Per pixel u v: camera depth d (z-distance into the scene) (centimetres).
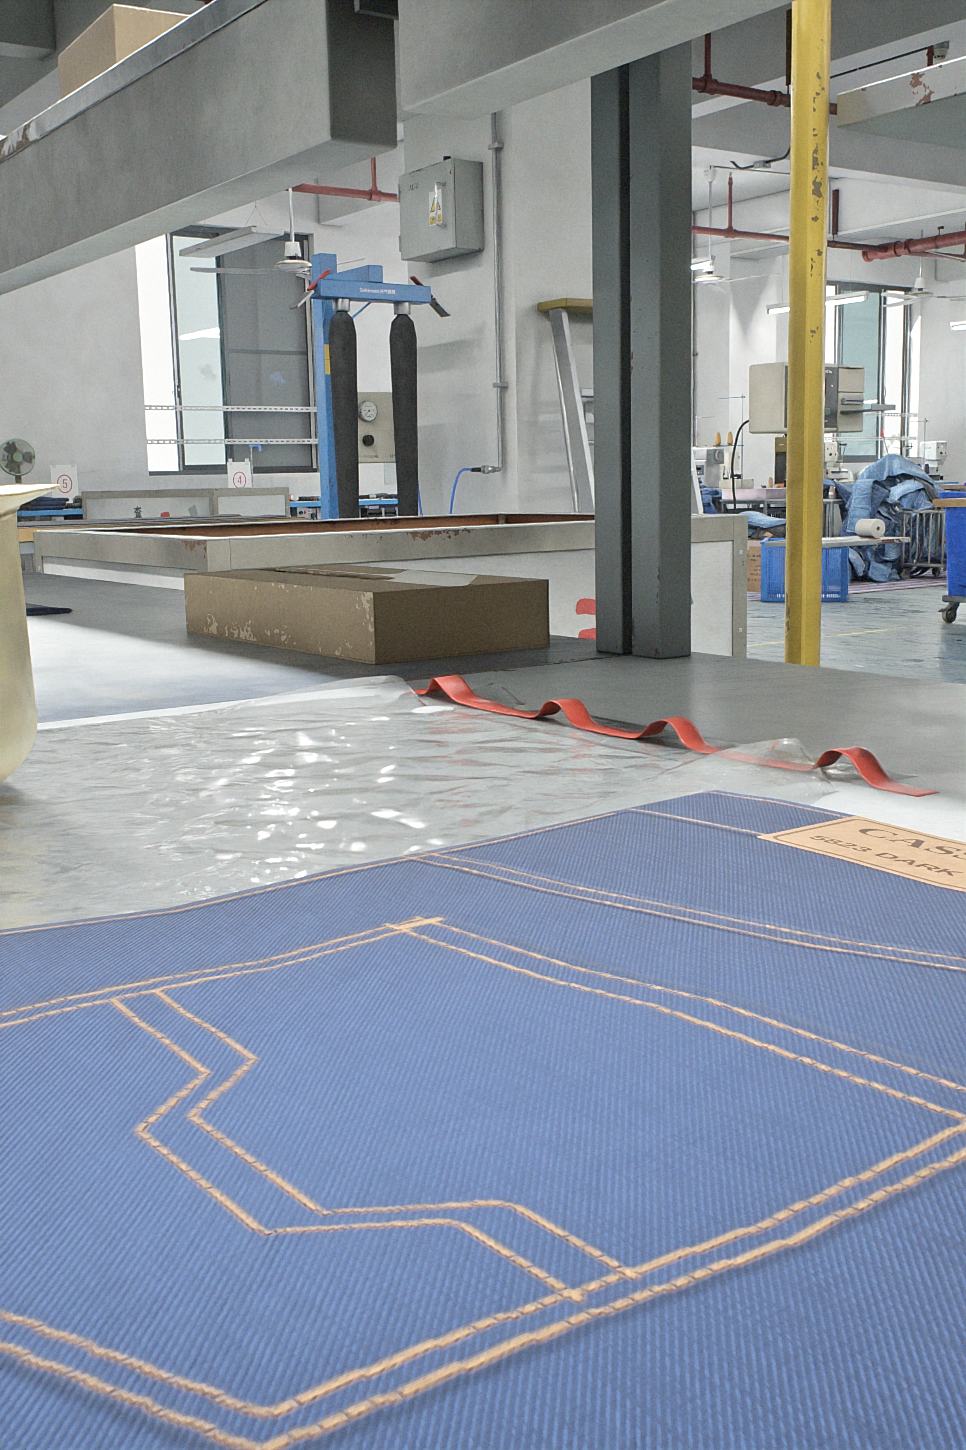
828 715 75.4
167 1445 14.6
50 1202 19.6
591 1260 17.9
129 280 1148.8
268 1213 19.2
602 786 59.3
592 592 243.1
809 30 106.6
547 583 107.8
